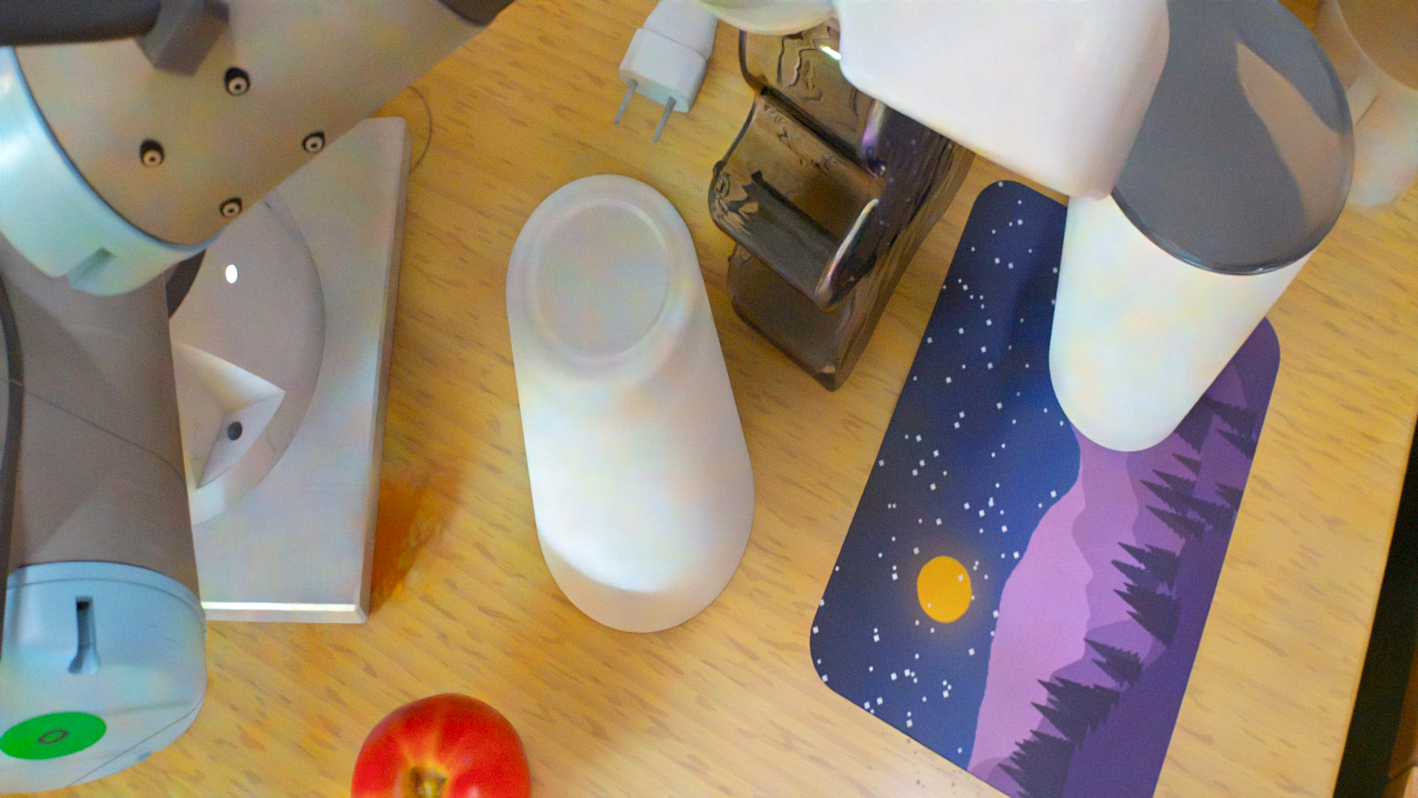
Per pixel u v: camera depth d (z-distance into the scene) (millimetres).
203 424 521
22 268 363
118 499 356
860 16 321
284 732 534
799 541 547
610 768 523
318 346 560
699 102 614
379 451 562
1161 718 515
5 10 182
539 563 550
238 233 510
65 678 338
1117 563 535
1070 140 315
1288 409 553
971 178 594
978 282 576
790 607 539
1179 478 544
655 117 612
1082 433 552
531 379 423
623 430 426
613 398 412
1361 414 550
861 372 568
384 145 596
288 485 548
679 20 612
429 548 555
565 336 415
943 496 548
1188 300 427
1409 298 565
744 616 539
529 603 545
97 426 355
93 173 228
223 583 537
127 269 247
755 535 549
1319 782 505
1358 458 544
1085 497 544
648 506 464
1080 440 552
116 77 219
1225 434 549
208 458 530
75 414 348
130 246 240
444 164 611
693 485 471
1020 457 551
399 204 592
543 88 621
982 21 313
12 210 231
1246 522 539
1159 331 451
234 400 530
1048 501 544
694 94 607
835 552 545
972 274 577
